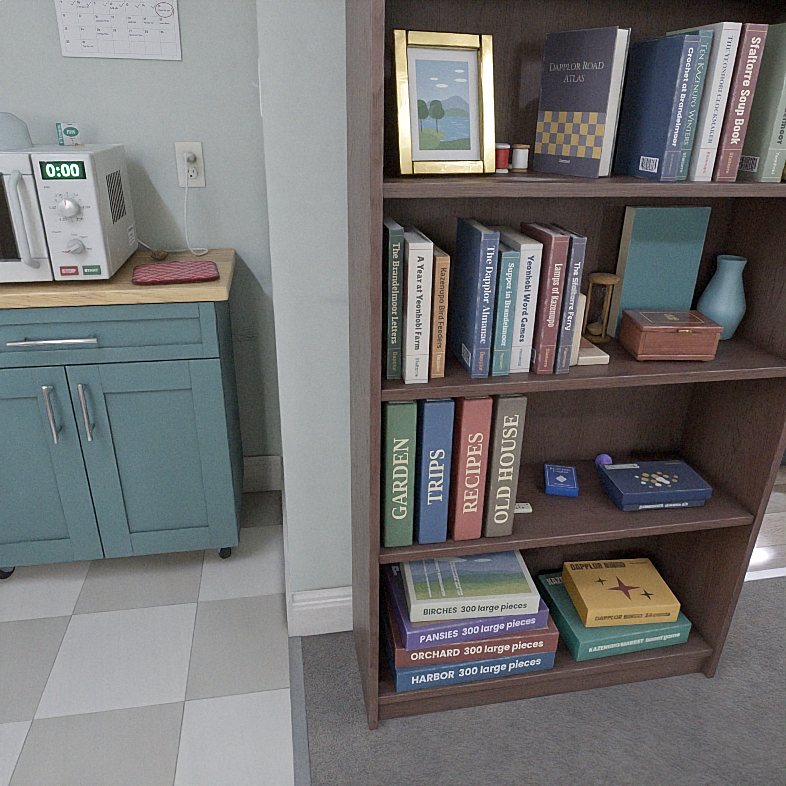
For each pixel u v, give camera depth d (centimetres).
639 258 119.1
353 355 118.2
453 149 96.7
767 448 121.3
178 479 158.8
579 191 92.7
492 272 97.9
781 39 93.9
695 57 90.2
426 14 103.2
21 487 152.3
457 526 115.6
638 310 117.8
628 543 158.5
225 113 165.1
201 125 165.2
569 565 149.7
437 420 105.9
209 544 167.2
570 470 137.1
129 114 161.2
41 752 124.2
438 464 109.4
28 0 147.8
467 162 96.6
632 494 124.4
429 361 105.1
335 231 117.4
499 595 126.9
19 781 118.6
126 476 156.0
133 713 132.9
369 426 101.8
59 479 152.3
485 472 112.0
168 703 135.3
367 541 113.6
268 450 206.9
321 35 104.1
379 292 92.9
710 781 120.9
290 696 137.5
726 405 132.1
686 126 95.9
